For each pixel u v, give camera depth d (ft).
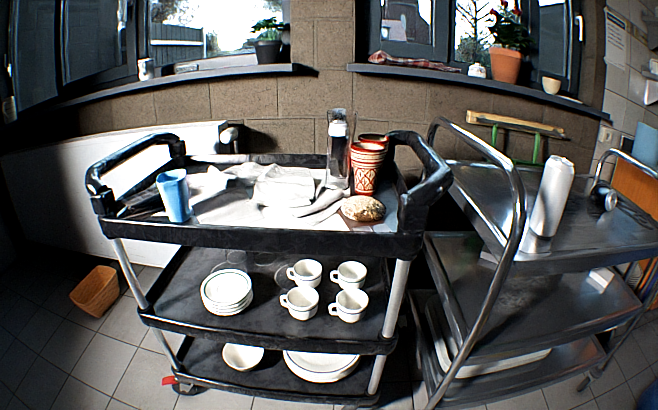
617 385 2.207
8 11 2.813
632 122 3.094
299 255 3.225
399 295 1.876
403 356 3.671
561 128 3.472
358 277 2.817
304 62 3.492
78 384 2.646
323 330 2.305
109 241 4.386
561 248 1.452
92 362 3.067
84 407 2.364
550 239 1.550
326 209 2.045
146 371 3.192
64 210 4.190
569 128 3.445
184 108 3.845
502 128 3.630
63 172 3.802
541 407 2.490
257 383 2.755
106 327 3.737
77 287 3.837
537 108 3.403
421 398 3.042
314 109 3.773
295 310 2.291
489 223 1.701
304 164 2.887
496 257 1.550
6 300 3.514
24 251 5.119
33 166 3.794
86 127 4.021
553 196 1.437
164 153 3.551
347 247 1.656
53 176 3.859
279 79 3.621
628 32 2.332
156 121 3.952
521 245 1.513
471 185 2.312
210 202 2.074
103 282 4.486
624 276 2.489
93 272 4.275
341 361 2.835
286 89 3.672
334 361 2.853
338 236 1.626
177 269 2.928
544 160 3.753
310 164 2.884
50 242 4.678
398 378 3.353
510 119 3.435
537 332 1.849
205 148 3.490
